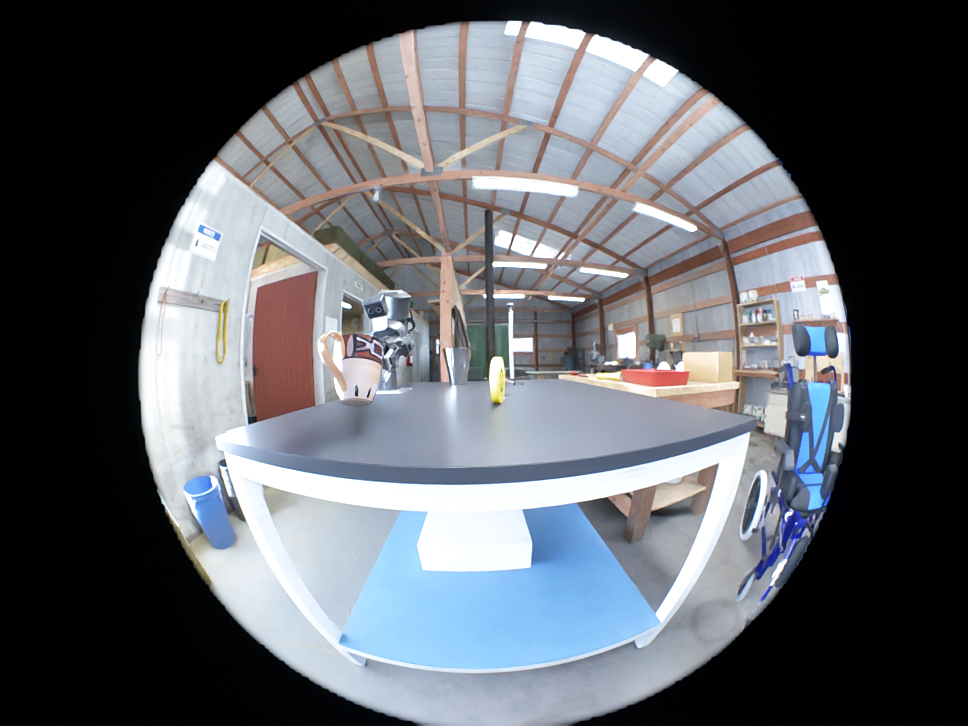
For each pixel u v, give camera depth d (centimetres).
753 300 206.5
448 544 68.5
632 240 409.5
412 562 70.7
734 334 267.3
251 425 33.5
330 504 132.5
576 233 463.1
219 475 79.3
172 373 46.3
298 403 228.2
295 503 121.7
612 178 272.5
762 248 170.5
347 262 277.8
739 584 35.5
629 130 168.2
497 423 43.8
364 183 197.4
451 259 297.6
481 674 35.2
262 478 23.9
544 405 61.0
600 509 135.8
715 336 311.5
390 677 27.1
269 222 117.9
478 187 219.5
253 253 110.0
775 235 132.6
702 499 100.9
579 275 668.3
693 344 355.0
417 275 921.4
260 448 23.0
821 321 84.8
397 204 506.7
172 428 42.4
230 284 94.0
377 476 24.2
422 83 146.7
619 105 132.1
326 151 264.4
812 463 31.1
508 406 61.1
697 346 362.6
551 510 107.9
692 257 330.9
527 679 32.2
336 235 245.6
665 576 66.7
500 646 36.7
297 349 225.0
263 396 222.2
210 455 75.0
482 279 932.1
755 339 218.3
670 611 32.1
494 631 42.3
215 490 58.1
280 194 292.7
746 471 126.4
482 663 30.6
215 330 86.1
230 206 66.0
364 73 97.1
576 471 25.7
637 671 23.1
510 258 456.9
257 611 25.3
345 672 21.3
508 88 152.7
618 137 189.3
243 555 53.2
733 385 92.4
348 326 596.3
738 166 107.0
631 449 26.6
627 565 82.0
